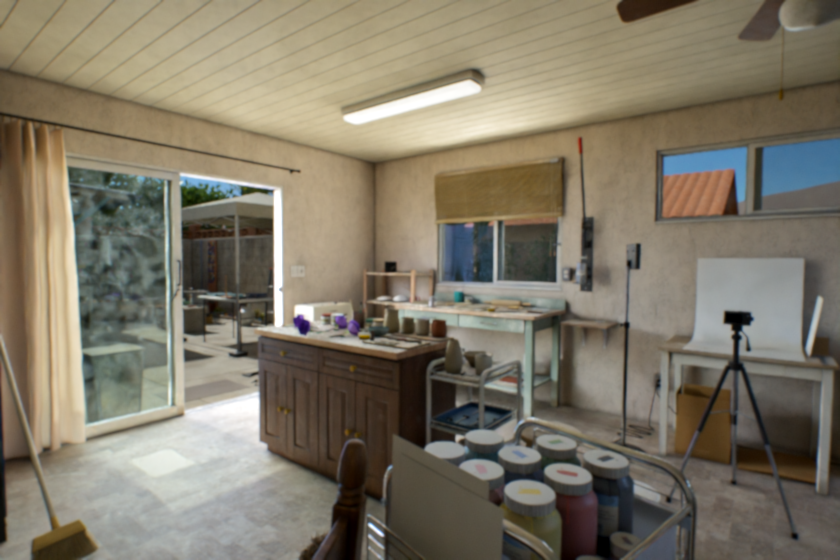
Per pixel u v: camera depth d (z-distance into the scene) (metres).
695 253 3.452
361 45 2.508
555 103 3.402
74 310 3.067
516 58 2.659
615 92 3.172
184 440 3.262
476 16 2.204
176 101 3.396
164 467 2.829
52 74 2.900
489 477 0.718
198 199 12.965
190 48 2.547
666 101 3.338
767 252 3.181
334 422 2.574
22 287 2.852
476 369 2.351
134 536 2.114
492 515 0.610
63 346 3.085
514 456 0.797
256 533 2.149
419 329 2.664
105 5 2.114
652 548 0.692
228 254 10.458
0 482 2.061
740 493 2.542
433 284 4.997
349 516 0.742
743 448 3.144
